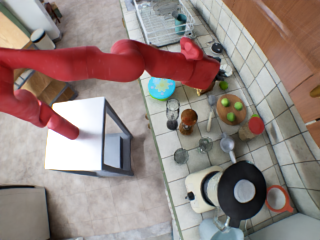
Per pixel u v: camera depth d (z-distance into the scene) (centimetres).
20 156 176.1
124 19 112.8
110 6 267.9
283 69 22.8
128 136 159.5
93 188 156.9
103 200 151.9
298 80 20.4
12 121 197.6
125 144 155.6
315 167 47.0
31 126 190.5
